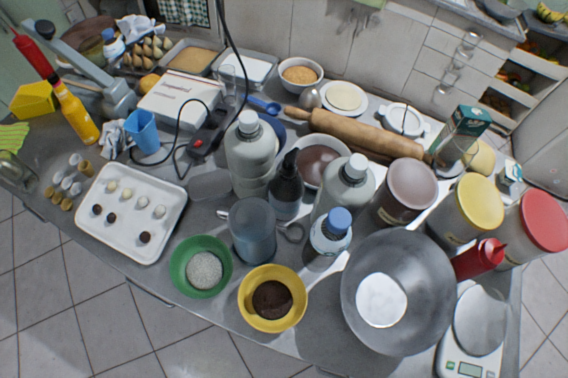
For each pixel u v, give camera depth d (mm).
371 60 1728
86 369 1066
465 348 444
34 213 648
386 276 544
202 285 509
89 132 625
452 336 465
